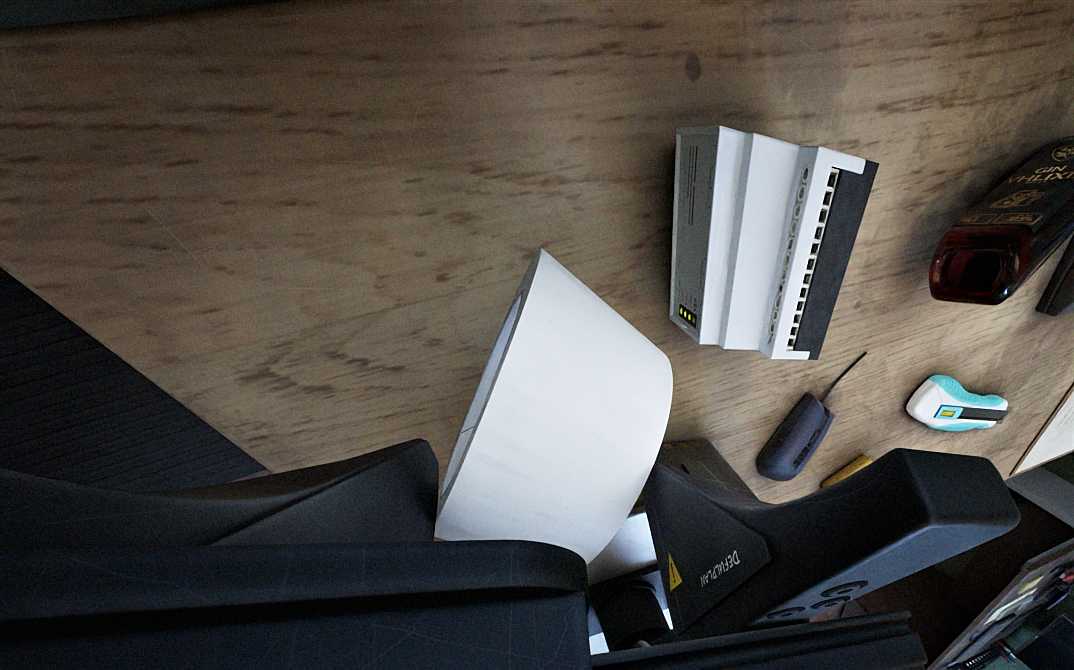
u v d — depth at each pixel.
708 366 0.258
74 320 0.142
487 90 0.143
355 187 0.147
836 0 0.163
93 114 0.117
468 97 0.143
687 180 0.162
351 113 0.135
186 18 0.113
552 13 0.137
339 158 0.141
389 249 0.162
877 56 0.181
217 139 0.128
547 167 0.163
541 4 0.135
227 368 0.167
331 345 0.175
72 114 0.116
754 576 0.075
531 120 0.153
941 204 0.244
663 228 0.195
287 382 0.178
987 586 2.120
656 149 0.173
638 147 0.170
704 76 0.163
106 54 0.112
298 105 0.130
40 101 0.113
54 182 0.122
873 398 0.344
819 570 0.057
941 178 0.233
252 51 0.120
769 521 0.068
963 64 0.197
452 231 0.165
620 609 0.338
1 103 0.111
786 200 0.149
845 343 0.290
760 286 0.168
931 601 2.456
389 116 0.139
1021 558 1.865
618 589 0.355
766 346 0.183
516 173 0.161
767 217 0.150
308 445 0.198
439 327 0.186
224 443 0.732
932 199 0.240
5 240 0.126
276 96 0.127
